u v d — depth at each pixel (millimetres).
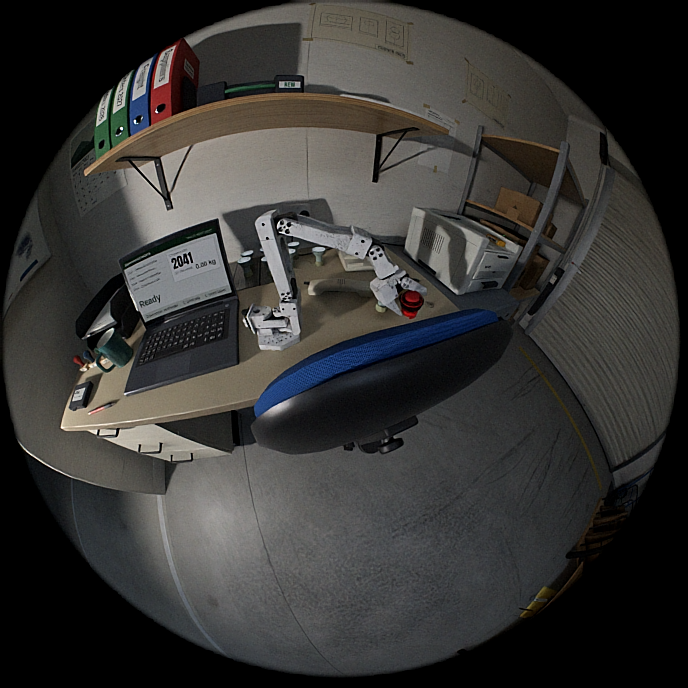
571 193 383
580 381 904
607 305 569
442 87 267
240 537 503
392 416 138
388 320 449
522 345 1411
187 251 350
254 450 824
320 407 113
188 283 388
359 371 118
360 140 467
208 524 507
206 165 369
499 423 917
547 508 432
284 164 474
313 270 608
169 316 399
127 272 286
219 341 362
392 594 329
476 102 297
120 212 297
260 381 324
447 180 658
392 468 797
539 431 822
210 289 423
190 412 266
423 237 644
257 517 592
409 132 365
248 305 473
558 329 1142
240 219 569
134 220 355
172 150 258
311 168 515
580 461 539
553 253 1026
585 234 615
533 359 1287
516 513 500
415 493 701
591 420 709
